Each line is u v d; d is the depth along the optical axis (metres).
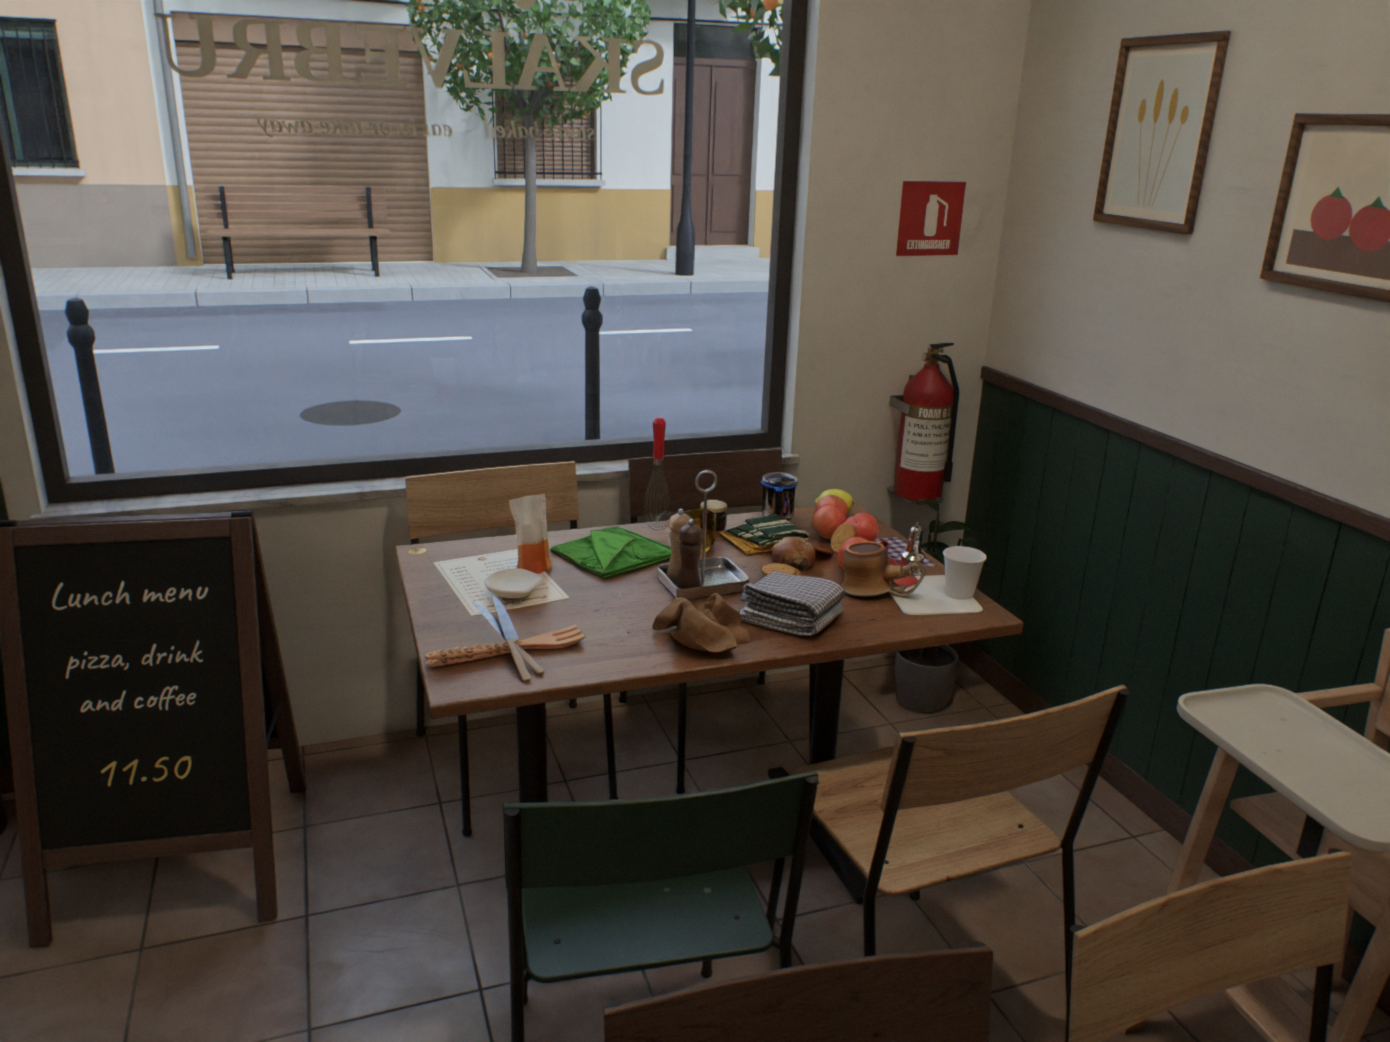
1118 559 2.850
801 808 1.592
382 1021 2.121
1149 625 2.762
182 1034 2.077
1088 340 2.896
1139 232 2.684
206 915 2.382
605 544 2.457
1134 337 2.733
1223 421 2.489
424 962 2.271
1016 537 3.265
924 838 1.991
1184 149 2.518
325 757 2.971
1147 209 2.645
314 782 2.860
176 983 2.196
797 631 2.101
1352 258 2.140
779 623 2.116
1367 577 2.167
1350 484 2.195
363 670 3.006
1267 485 2.363
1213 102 2.414
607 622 2.137
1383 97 2.053
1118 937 1.308
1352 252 2.139
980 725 1.718
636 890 1.834
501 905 2.440
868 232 3.066
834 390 3.207
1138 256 2.694
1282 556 2.356
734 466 3.089
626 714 3.232
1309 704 1.881
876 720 3.244
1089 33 2.785
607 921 1.761
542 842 1.515
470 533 2.973
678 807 1.519
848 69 2.881
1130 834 2.759
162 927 2.343
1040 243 3.048
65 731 2.248
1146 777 2.829
